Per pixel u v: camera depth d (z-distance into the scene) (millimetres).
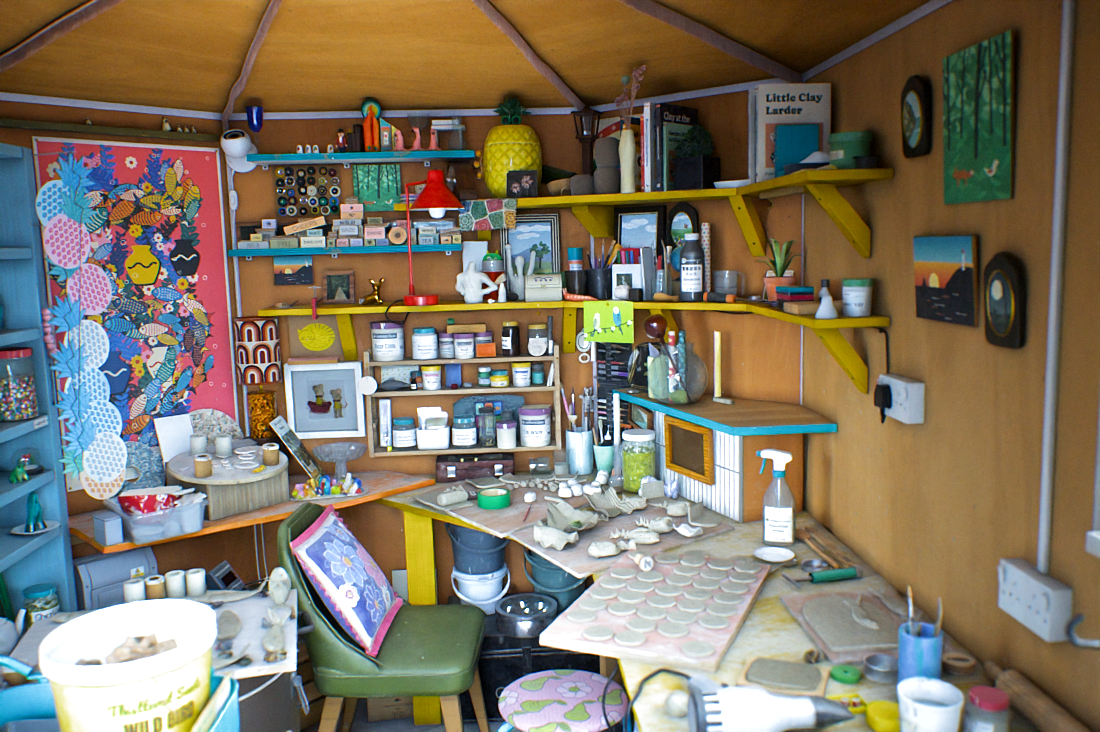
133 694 1434
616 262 3073
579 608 1973
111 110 2790
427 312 3184
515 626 2927
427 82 2903
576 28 2543
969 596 1760
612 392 3188
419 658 2437
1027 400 1542
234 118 3057
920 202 1909
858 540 2310
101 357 2673
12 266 2498
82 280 2618
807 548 2375
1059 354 1449
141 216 2875
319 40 2626
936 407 1869
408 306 2939
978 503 1714
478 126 3113
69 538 2643
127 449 2876
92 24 2328
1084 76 1365
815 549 2339
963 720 1515
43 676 1715
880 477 2161
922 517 1948
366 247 3040
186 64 2657
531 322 3210
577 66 2800
